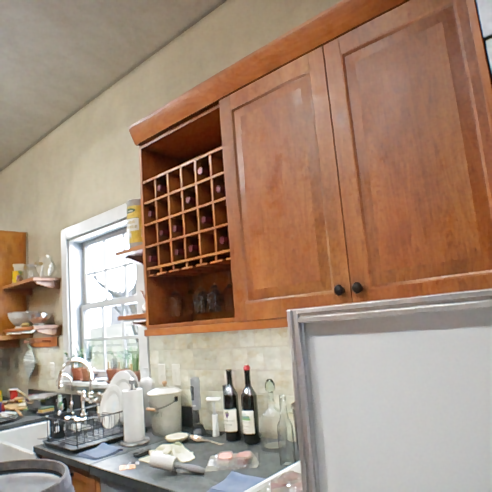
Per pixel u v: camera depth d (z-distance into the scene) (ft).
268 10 6.971
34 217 12.344
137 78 9.301
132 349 8.868
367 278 4.471
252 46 7.156
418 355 2.831
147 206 7.250
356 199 4.599
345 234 4.663
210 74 7.786
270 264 5.305
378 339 3.015
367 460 3.012
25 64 8.792
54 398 10.276
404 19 4.344
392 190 4.349
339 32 4.817
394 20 4.415
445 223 3.997
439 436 2.713
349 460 3.099
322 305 4.800
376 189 4.462
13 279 11.420
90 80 9.667
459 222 3.916
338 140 4.778
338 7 4.712
